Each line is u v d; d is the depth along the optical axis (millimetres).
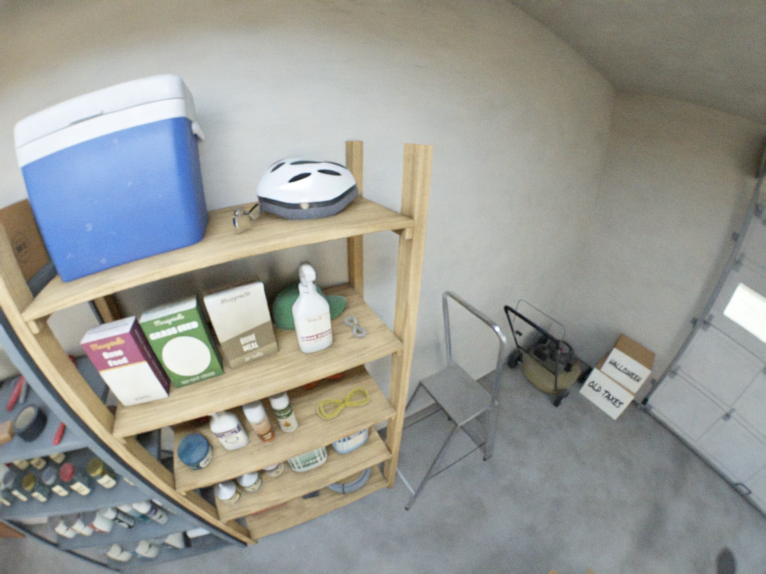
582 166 1648
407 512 1387
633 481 1329
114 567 673
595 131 1543
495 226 1445
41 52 209
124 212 371
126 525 664
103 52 333
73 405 369
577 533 1133
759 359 878
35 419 362
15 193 338
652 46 648
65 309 570
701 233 1243
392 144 933
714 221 1126
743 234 899
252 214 545
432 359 1766
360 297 1039
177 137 369
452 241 1332
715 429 1185
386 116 864
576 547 1058
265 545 1139
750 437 876
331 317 918
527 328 2387
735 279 1034
